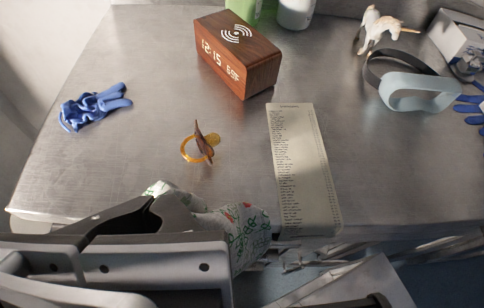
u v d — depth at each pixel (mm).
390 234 479
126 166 327
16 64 693
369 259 647
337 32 528
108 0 550
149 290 68
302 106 403
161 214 112
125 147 342
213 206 306
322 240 508
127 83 406
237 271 283
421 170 354
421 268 1065
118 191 308
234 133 367
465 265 1072
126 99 377
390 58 495
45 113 906
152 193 301
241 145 356
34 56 674
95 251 66
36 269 66
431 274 1050
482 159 374
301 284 1013
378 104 420
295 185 327
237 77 375
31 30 598
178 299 65
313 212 309
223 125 373
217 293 66
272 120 383
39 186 301
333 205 317
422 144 381
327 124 388
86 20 591
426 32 571
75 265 67
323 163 348
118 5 536
